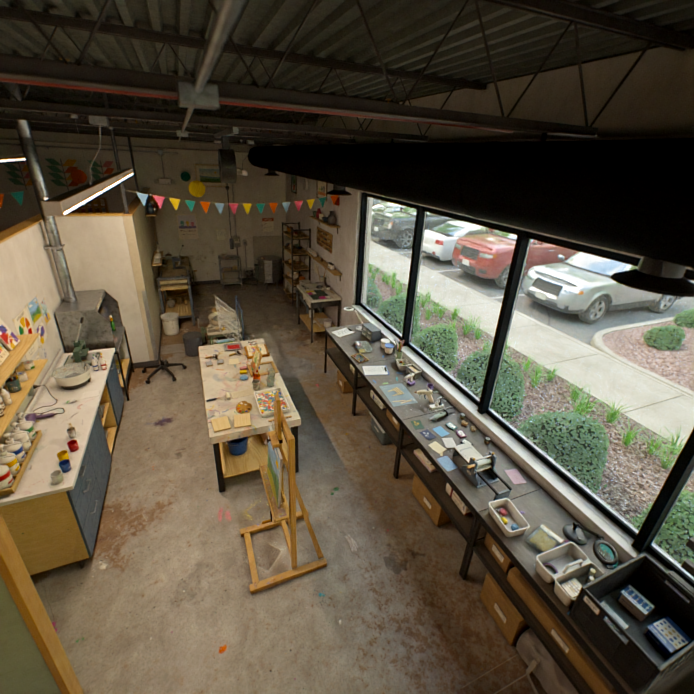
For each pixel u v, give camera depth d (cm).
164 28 245.0
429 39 226.1
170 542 344.7
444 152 243.2
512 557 267.2
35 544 294.9
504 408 531.4
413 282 494.9
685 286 144.1
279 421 281.2
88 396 389.5
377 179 319.1
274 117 714.8
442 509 365.2
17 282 374.4
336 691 255.2
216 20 47.3
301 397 562.4
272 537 354.5
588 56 245.7
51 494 283.8
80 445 326.2
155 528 356.6
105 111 245.1
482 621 298.6
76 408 371.3
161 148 852.0
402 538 360.6
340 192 443.1
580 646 223.6
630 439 490.7
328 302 706.4
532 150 184.9
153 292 681.7
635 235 143.2
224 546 343.9
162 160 861.8
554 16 171.4
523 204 185.7
